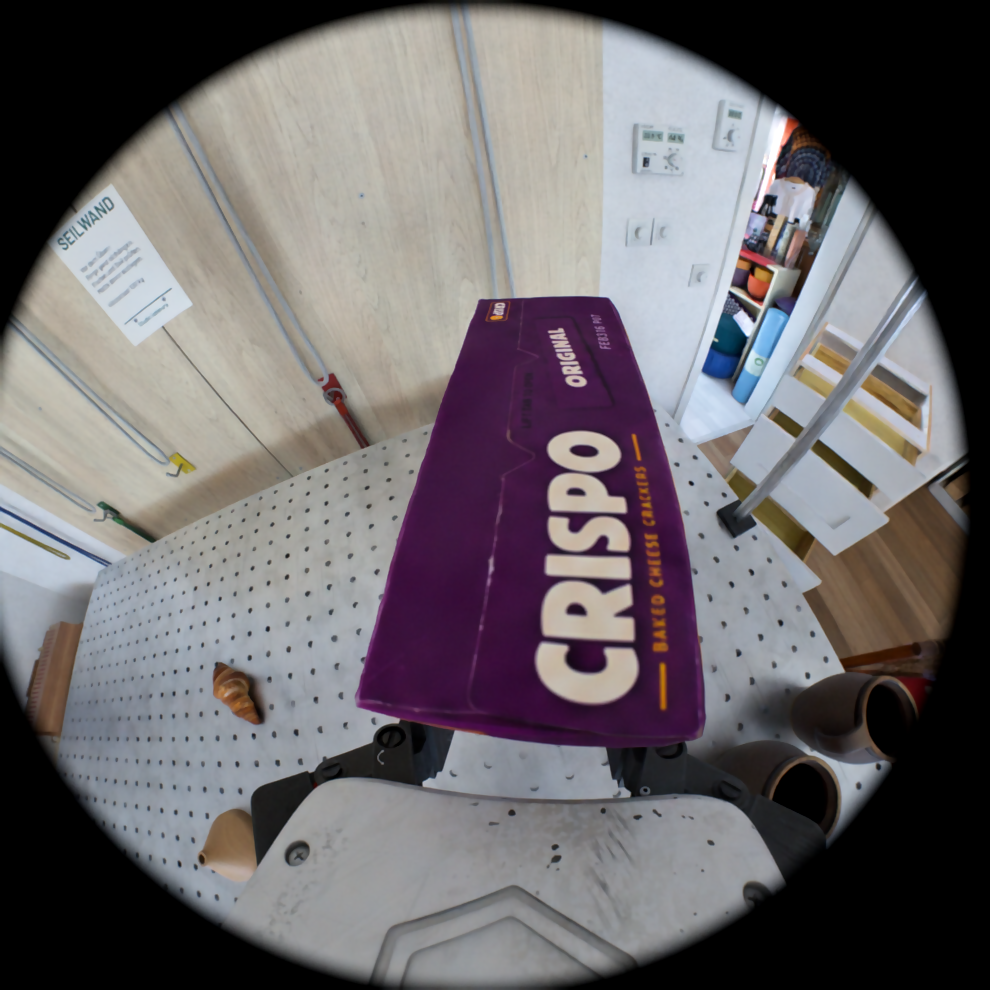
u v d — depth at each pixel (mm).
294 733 408
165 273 414
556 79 321
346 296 617
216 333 565
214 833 270
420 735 87
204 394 667
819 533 740
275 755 386
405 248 568
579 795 311
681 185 528
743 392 1687
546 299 122
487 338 108
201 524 713
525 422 78
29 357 357
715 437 1638
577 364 90
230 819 301
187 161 284
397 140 383
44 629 907
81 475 649
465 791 338
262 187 376
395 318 697
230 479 921
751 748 237
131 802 320
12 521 631
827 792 153
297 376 735
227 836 273
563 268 682
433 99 333
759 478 895
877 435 605
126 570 685
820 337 850
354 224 496
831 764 227
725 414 1718
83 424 547
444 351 810
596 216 577
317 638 497
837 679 233
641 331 920
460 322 752
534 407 81
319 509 656
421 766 82
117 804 314
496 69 301
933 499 1013
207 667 487
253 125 285
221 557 636
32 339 317
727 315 1691
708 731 316
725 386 1854
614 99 364
